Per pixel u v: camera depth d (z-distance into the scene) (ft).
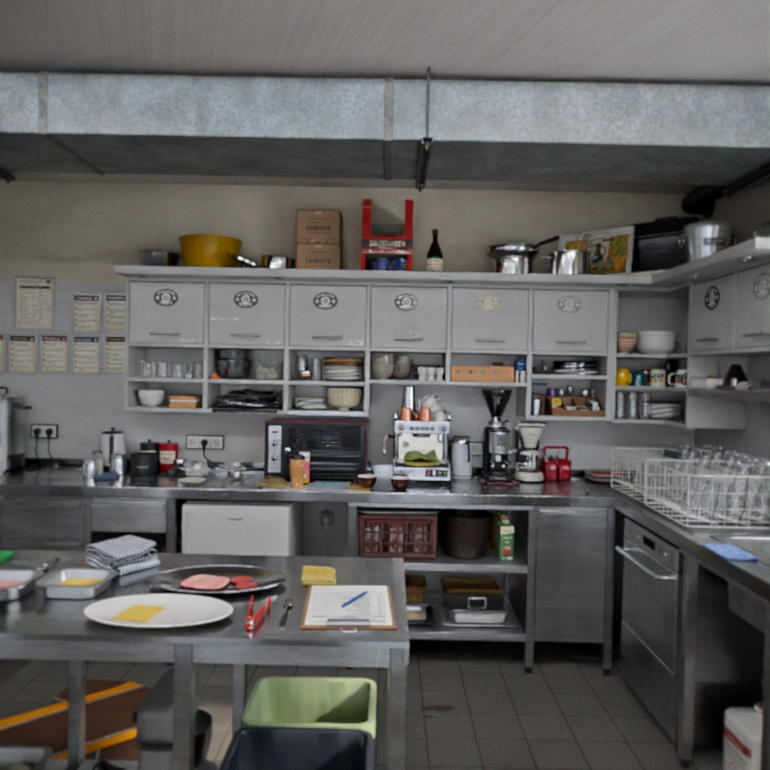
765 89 7.977
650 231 11.868
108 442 12.546
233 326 12.207
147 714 6.115
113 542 6.859
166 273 11.684
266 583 6.307
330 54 7.642
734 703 8.736
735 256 8.911
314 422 11.930
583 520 11.030
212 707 9.790
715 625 8.715
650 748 8.946
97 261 13.176
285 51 7.593
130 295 12.206
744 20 6.737
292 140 8.109
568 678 10.970
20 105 8.030
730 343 9.909
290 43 7.405
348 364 12.322
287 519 11.109
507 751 8.804
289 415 13.222
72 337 13.179
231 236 13.151
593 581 11.052
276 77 8.006
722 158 8.441
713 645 8.720
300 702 7.118
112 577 6.046
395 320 12.189
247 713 6.399
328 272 11.668
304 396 13.186
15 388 13.241
